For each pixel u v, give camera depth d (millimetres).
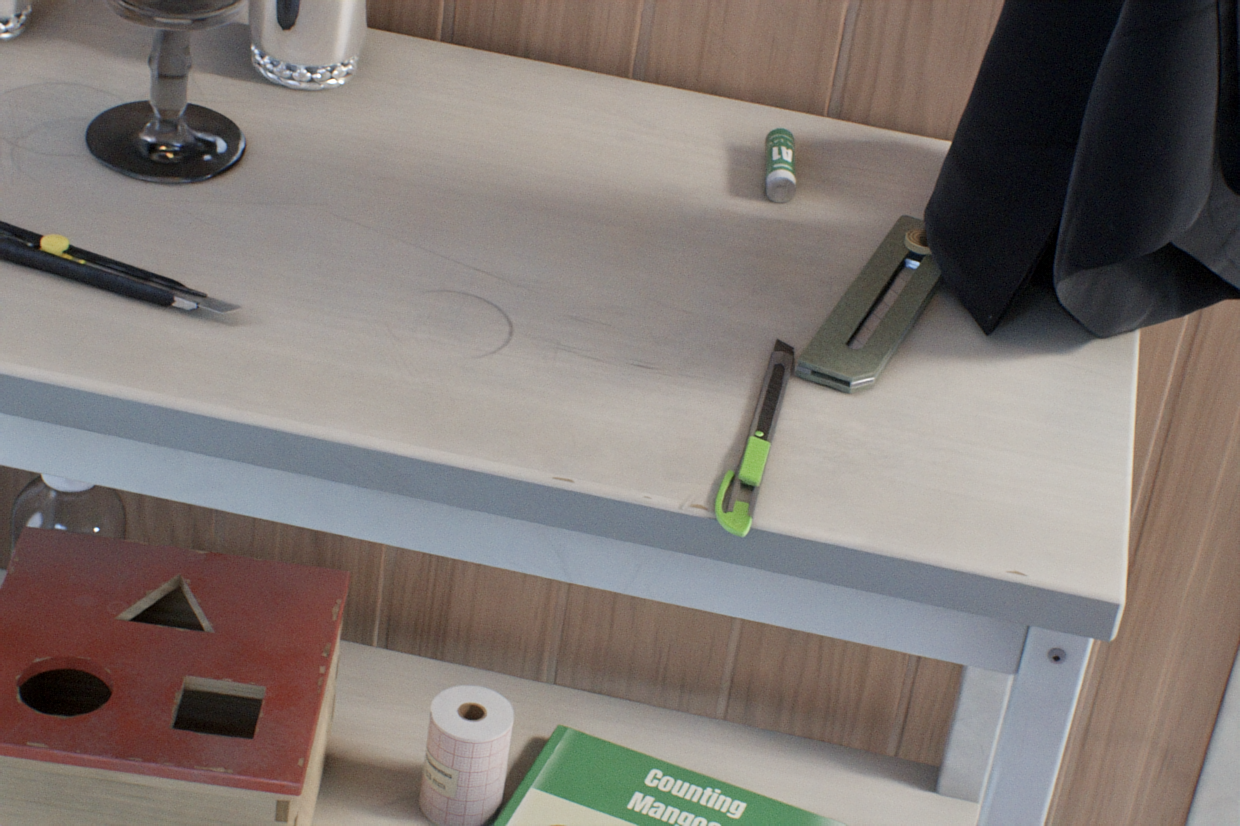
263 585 1608
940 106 1535
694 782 1676
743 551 1251
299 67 1487
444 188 1433
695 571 1283
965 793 1710
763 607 1287
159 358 1288
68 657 1542
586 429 1284
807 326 1374
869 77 1533
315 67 1489
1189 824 1743
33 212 1370
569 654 1761
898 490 1277
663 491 1255
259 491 1300
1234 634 1675
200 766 1486
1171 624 1679
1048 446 1318
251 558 1626
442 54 1542
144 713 1513
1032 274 1409
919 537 1251
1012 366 1368
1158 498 1637
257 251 1367
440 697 1629
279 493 1298
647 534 1254
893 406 1329
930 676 1725
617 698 1748
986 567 1240
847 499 1267
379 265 1370
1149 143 1249
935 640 1281
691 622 1734
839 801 1699
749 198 1462
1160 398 1604
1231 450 1613
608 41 1547
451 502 1263
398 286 1358
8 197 1378
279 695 1537
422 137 1470
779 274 1408
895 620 1279
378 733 1697
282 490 1297
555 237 1409
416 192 1427
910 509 1266
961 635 1278
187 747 1496
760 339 1360
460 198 1428
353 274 1361
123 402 1264
